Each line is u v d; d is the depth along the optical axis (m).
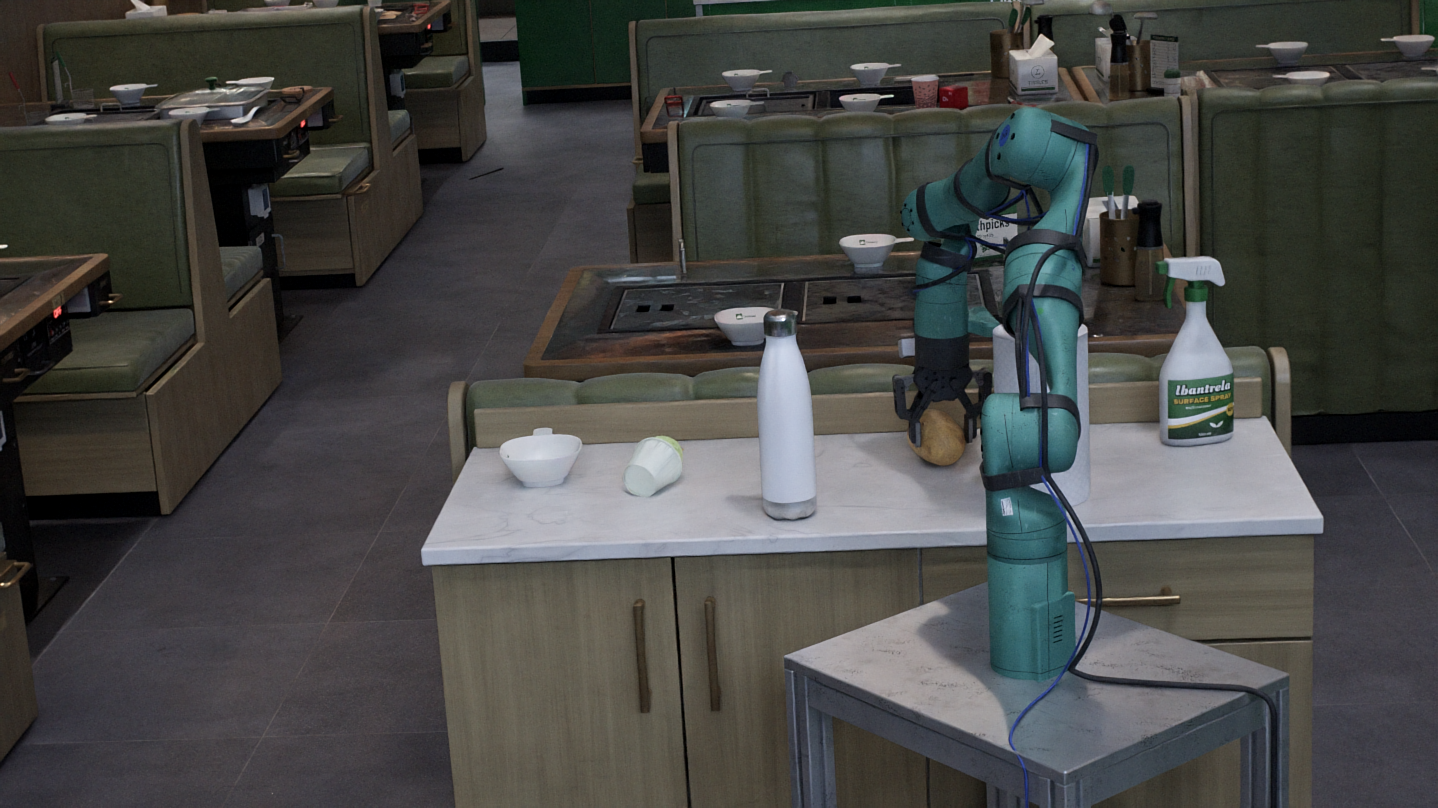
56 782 4.528
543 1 11.942
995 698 2.705
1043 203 5.759
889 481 3.311
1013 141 2.909
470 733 3.243
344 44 8.670
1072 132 2.913
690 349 4.407
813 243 5.808
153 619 5.338
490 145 11.035
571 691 3.217
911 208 3.213
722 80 8.081
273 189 8.239
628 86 12.082
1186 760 2.637
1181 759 2.631
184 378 6.188
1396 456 5.902
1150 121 5.707
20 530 5.455
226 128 7.237
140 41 8.725
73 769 4.581
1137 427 3.480
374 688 4.876
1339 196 5.848
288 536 5.833
